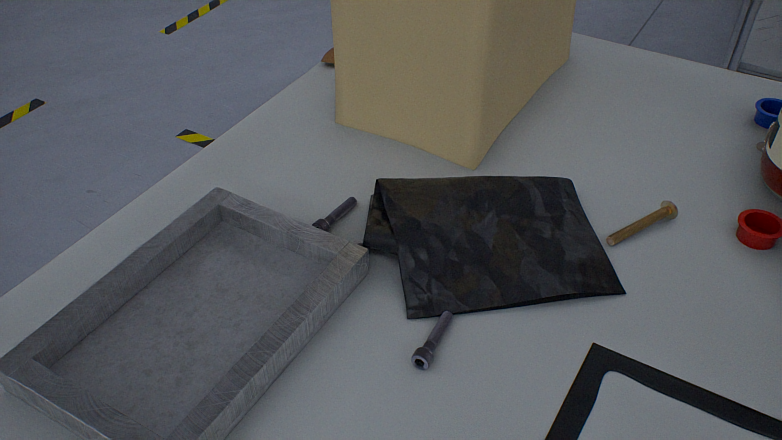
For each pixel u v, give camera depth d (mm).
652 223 562
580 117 682
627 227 555
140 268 503
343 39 619
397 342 483
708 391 452
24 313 504
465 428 434
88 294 484
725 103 698
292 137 661
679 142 651
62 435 433
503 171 621
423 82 610
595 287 510
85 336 479
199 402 420
